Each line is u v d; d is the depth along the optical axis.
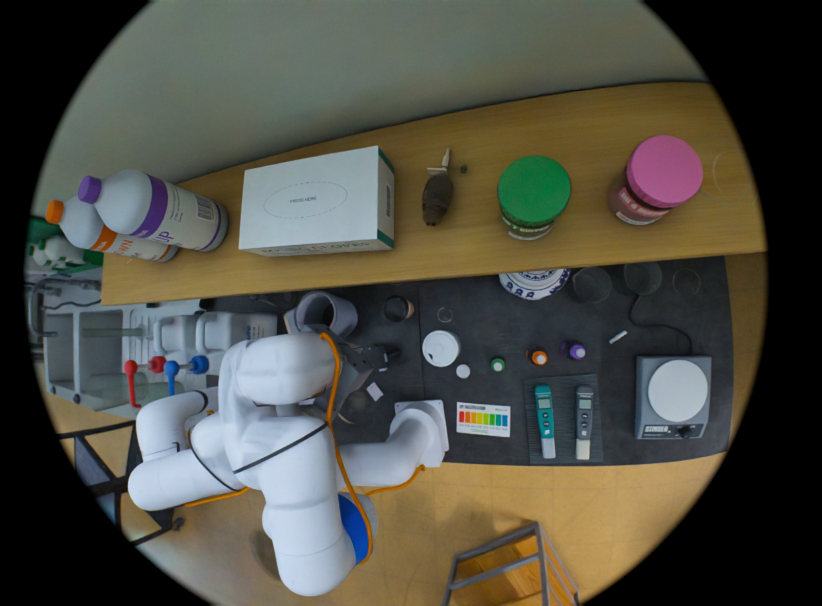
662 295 0.693
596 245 0.371
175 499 0.421
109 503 1.549
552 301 0.769
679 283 0.683
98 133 0.414
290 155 0.521
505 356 0.789
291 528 0.302
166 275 0.585
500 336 0.798
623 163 0.369
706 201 0.334
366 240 0.397
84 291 1.379
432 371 0.840
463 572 1.498
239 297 1.058
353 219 0.398
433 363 0.764
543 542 1.406
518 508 1.519
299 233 0.421
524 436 0.755
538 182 0.314
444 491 1.640
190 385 1.099
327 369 0.373
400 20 0.296
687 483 1.279
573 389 0.731
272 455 0.313
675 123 0.352
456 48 0.334
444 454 0.804
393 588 1.653
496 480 1.569
